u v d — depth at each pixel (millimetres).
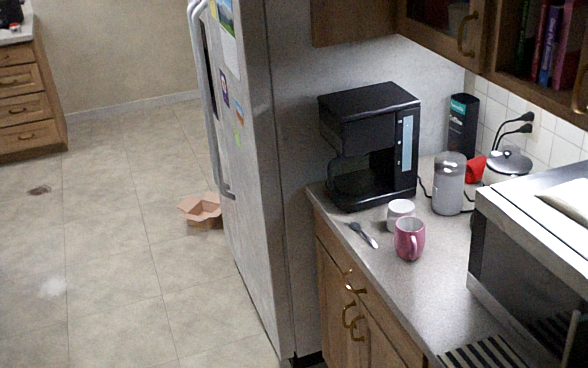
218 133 2532
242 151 2114
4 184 4069
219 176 2427
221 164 2656
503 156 1596
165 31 4813
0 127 4138
